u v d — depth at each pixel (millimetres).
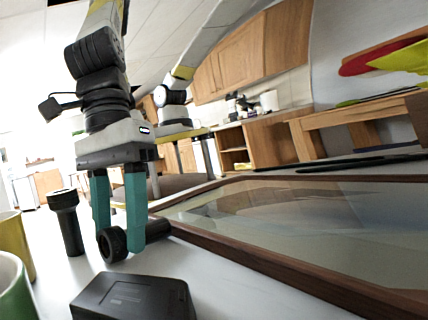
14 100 3433
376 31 1964
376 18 1965
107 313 117
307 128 1977
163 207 330
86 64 231
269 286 137
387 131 1984
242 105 2462
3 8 1288
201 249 187
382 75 1958
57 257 293
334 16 2070
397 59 406
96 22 254
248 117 2411
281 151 2161
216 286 139
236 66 2304
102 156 226
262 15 2134
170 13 1786
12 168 5700
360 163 352
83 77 245
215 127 2547
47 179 5317
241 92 2533
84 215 3196
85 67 234
